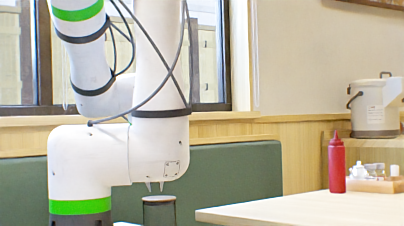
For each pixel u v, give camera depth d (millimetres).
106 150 1384
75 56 1548
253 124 2740
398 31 3517
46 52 2211
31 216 1961
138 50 1401
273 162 2693
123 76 1716
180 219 2351
